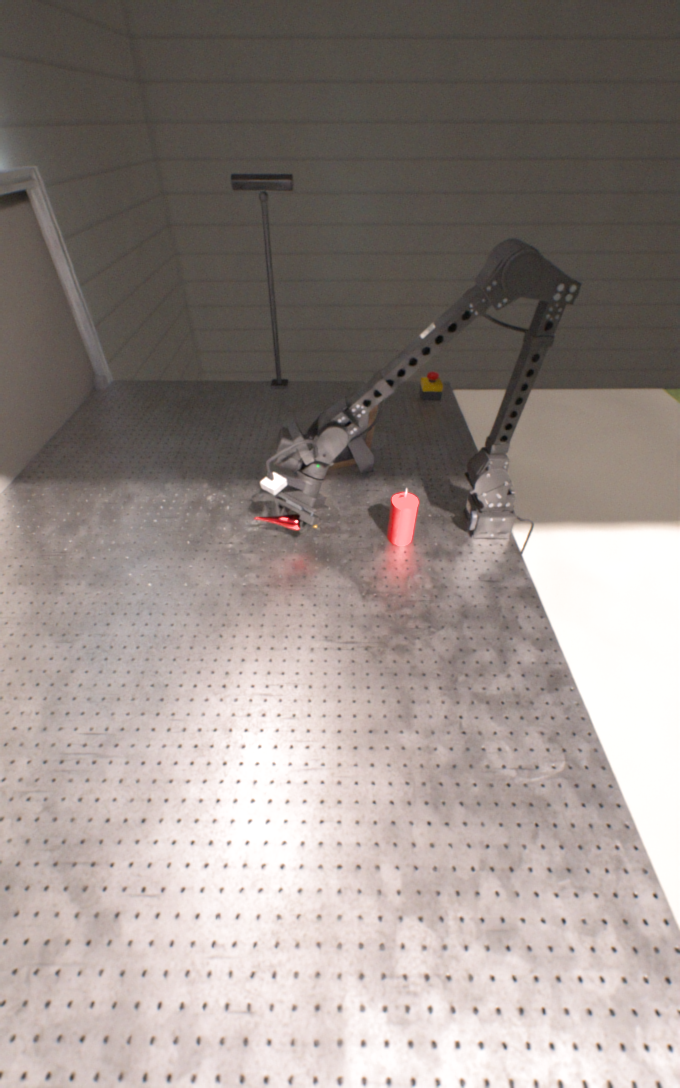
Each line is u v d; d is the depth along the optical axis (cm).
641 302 299.1
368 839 60.2
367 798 63.8
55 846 59.6
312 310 299.8
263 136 239.5
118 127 202.1
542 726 71.4
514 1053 46.4
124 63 208.7
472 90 228.5
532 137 241.2
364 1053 46.4
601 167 250.3
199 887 56.5
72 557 99.2
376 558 98.7
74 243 165.8
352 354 320.4
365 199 258.8
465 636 83.8
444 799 63.7
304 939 52.9
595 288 292.8
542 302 73.6
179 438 135.7
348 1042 47.0
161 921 54.1
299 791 64.5
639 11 210.9
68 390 144.5
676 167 250.7
